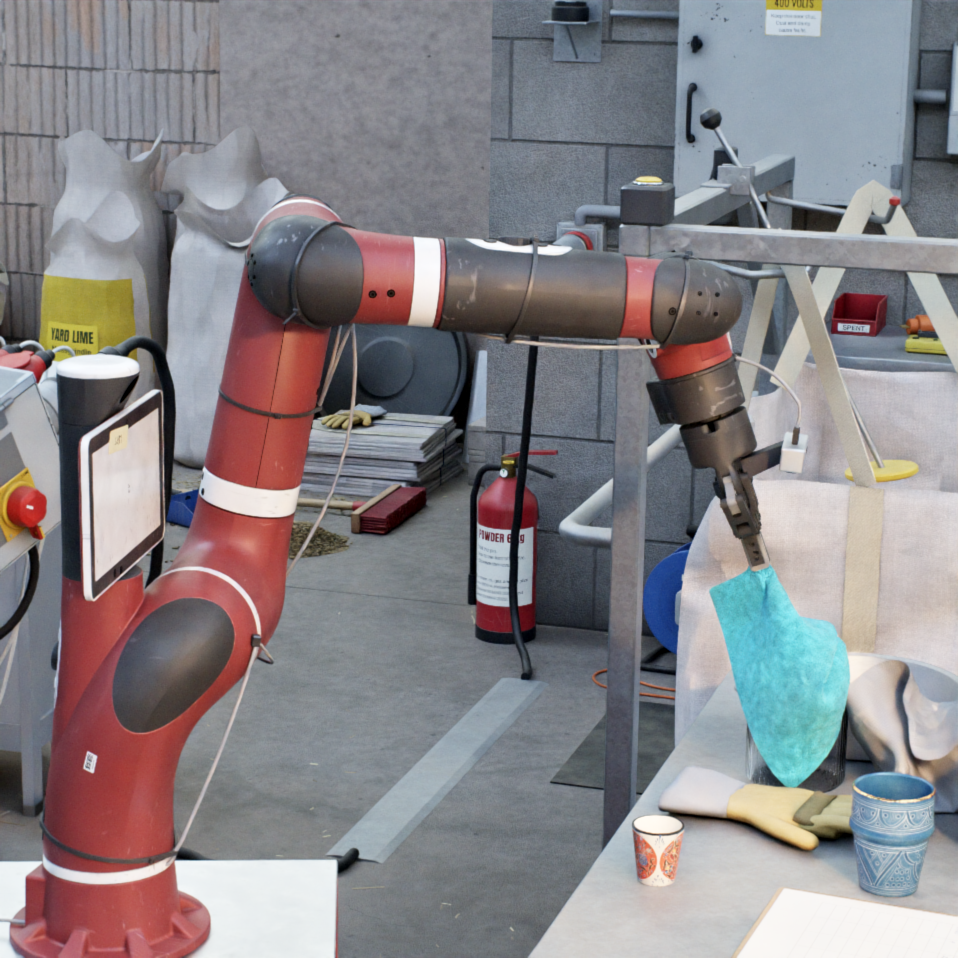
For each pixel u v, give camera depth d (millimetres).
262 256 2270
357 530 6954
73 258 7705
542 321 2301
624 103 5714
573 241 5644
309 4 8003
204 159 7898
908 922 2206
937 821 2469
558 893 4398
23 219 8521
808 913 2222
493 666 5735
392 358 8040
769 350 3989
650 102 5694
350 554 6728
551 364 5917
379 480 7383
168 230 8355
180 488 7473
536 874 4484
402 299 2273
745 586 2545
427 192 8022
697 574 3204
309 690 5534
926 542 3069
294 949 2420
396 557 6704
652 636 5994
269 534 2497
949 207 5531
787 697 2488
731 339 5761
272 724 5296
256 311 2449
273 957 2401
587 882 2296
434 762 5059
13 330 8634
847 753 2638
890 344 5362
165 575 2407
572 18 5588
